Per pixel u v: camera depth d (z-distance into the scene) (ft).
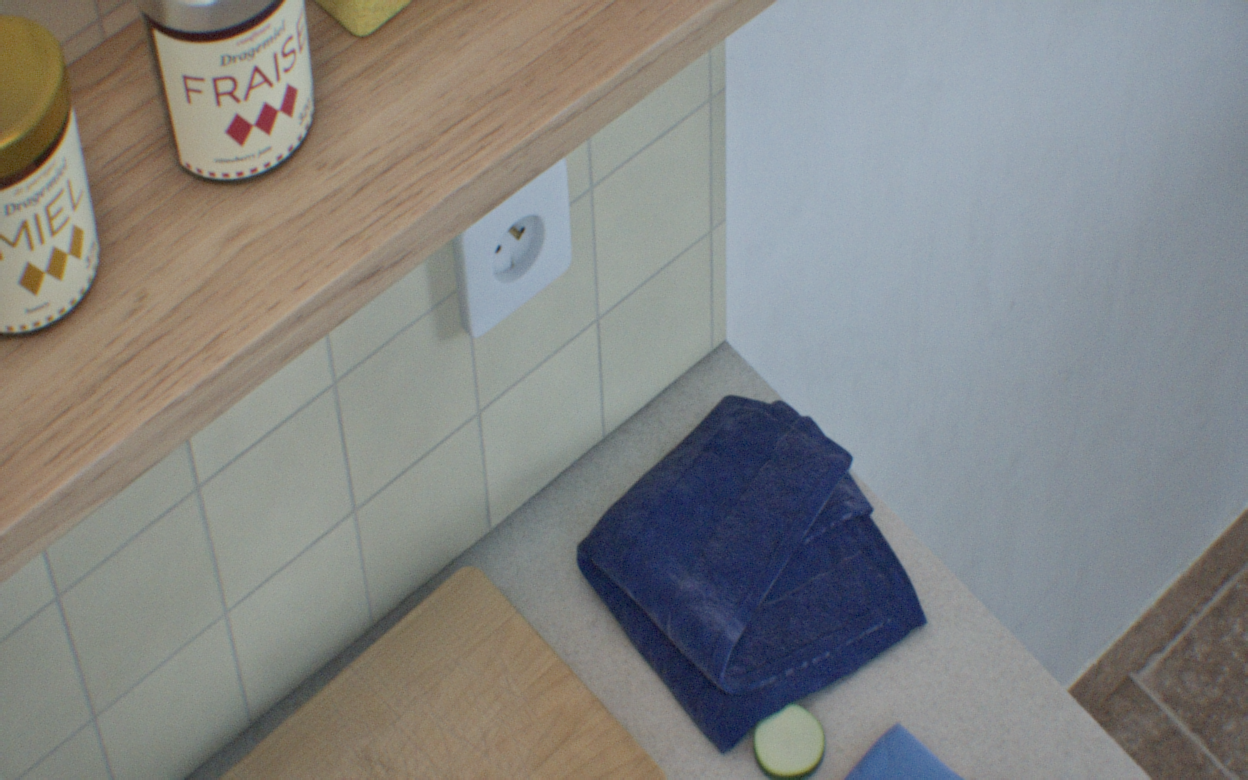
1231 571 8.869
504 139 3.609
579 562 5.143
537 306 4.958
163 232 3.521
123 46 3.750
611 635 5.093
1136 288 7.087
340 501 4.815
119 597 4.472
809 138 5.425
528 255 4.822
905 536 5.219
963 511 6.996
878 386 6.243
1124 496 7.836
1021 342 6.712
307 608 4.915
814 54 5.270
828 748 4.924
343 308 3.505
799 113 5.345
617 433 5.395
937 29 5.576
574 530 5.248
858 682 5.012
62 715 4.521
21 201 3.239
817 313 5.837
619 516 5.104
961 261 6.224
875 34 5.401
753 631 5.008
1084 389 7.179
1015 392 6.846
